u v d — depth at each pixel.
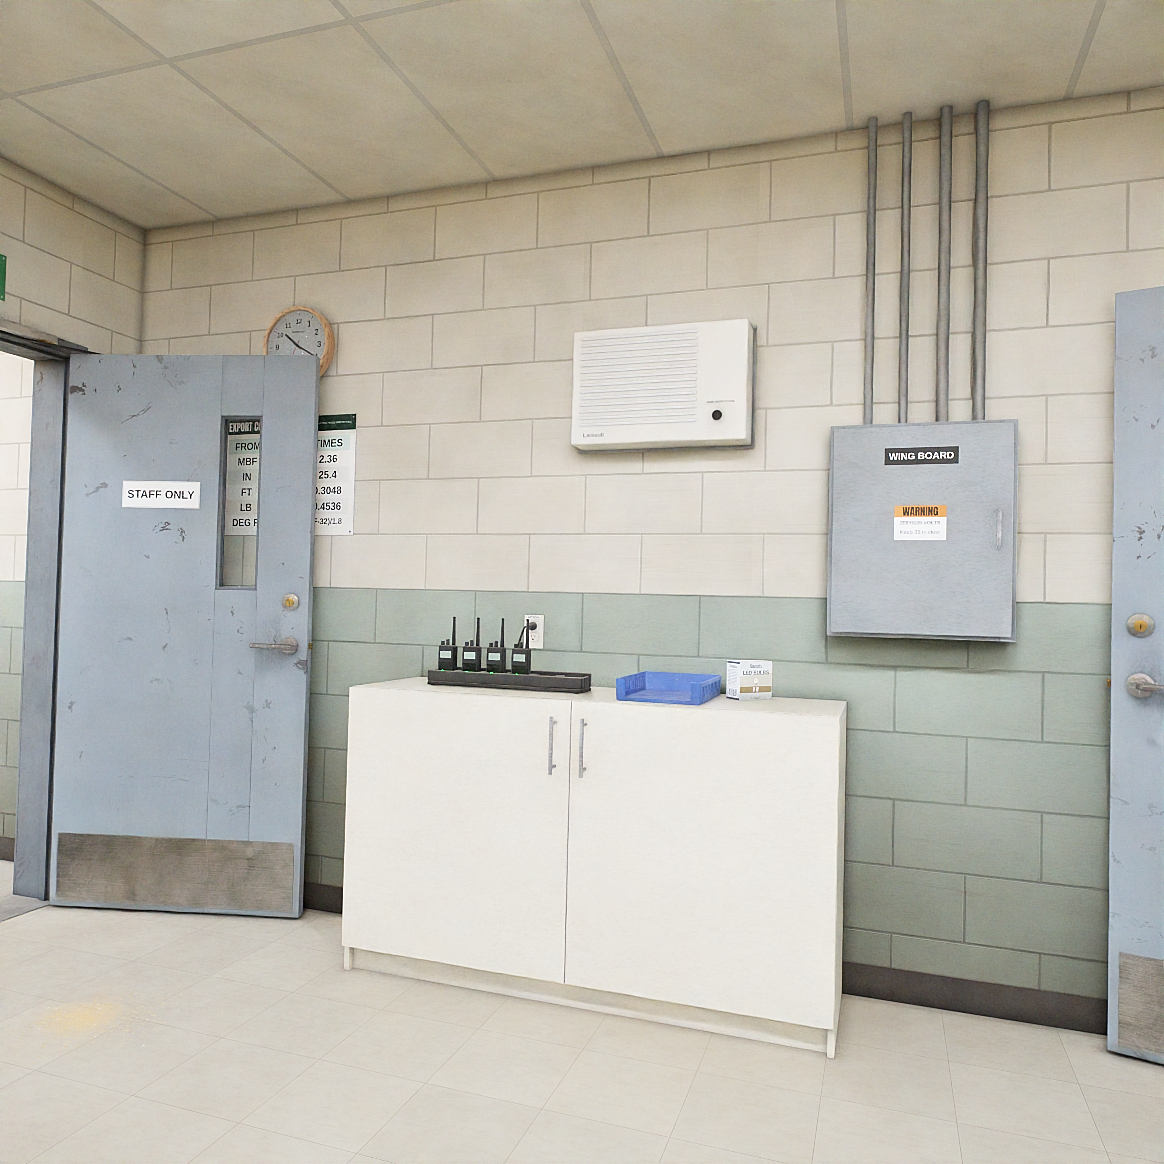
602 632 3.086
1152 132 2.591
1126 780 2.447
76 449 3.413
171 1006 2.594
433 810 2.773
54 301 3.395
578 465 3.133
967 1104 2.182
